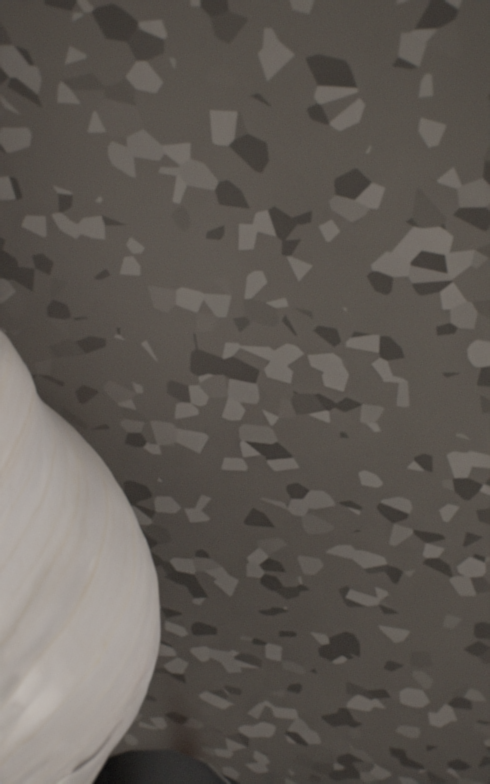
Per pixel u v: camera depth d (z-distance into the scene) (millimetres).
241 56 77
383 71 76
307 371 95
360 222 84
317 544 109
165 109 81
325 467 102
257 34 76
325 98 78
